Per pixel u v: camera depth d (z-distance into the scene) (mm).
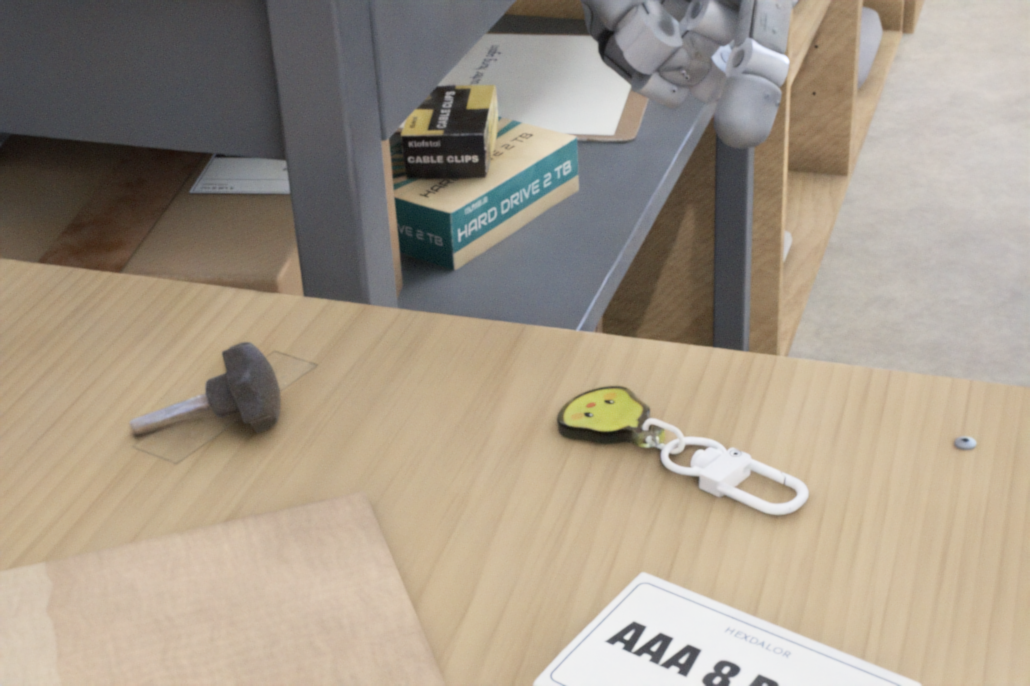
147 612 488
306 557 506
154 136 743
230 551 510
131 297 661
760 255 1727
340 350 617
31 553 522
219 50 709
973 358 2005
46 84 748
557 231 1212
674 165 1306
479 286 1148
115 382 606
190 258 882
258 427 570
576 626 479
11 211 942
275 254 880
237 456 562
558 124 1368
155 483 551
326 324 634
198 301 655
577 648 447
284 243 891
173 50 717
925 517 514
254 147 729
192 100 727
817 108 2169
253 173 968
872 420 561
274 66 677
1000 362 1994
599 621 456
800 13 1848
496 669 465
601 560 504
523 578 499
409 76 735
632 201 1248
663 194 1282
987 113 2612
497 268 1169
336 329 631
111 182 967
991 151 2494
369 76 692
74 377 611
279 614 484
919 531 508
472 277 1160
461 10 787
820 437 554
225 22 701
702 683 433
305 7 658
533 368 600
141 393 599
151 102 734
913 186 2407
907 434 552
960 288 2150
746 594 487
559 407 577
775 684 431
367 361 610
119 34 722
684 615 456
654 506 526
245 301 653
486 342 617
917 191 2393
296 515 524
